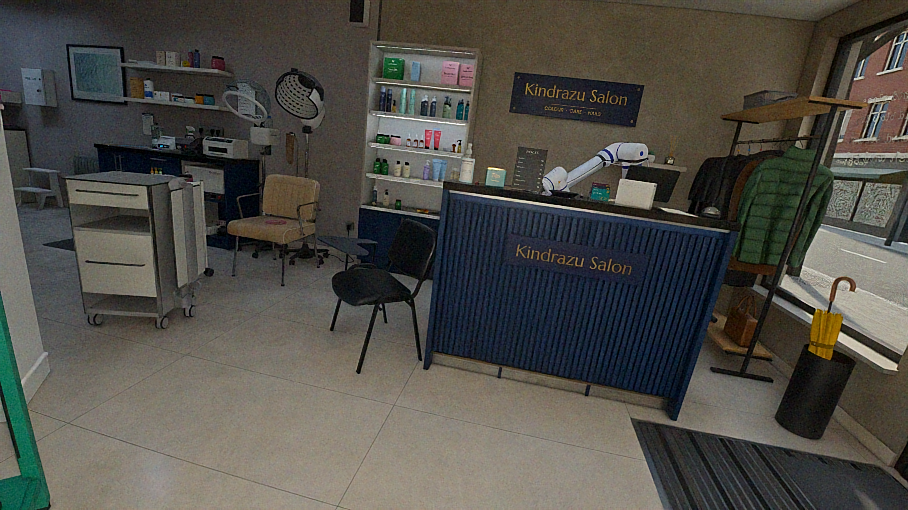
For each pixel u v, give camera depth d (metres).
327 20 3.612
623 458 1.732
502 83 3.468
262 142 3.620
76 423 1.524
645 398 2.129
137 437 1.504
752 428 2.048
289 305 2.849
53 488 1.242
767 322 2.988
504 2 3.302
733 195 2.644
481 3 3.337
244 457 1.487
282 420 1.709
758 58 3.053
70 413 1.569
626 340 2.013
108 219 2.277
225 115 4.045
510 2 3.293
